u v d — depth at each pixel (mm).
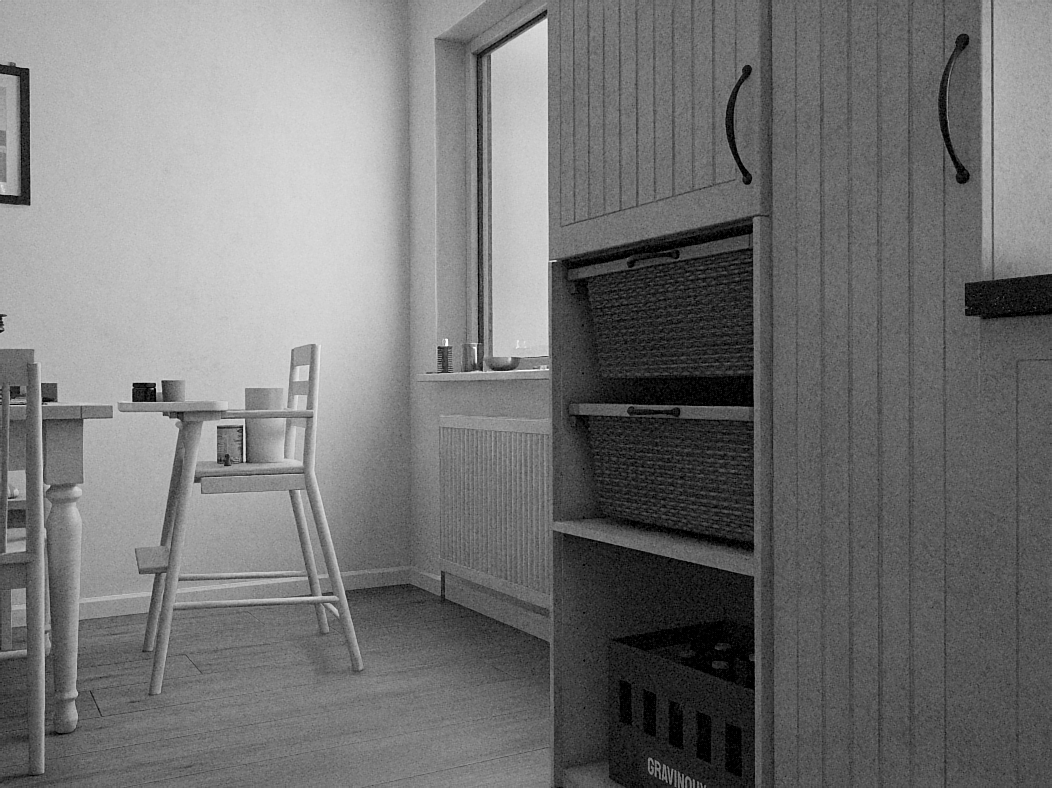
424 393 3945
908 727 1249
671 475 1721
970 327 1168
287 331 3810
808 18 1385
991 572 1128
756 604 1460
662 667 1774
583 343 1987
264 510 3768
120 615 3497
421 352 3967
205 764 2099
